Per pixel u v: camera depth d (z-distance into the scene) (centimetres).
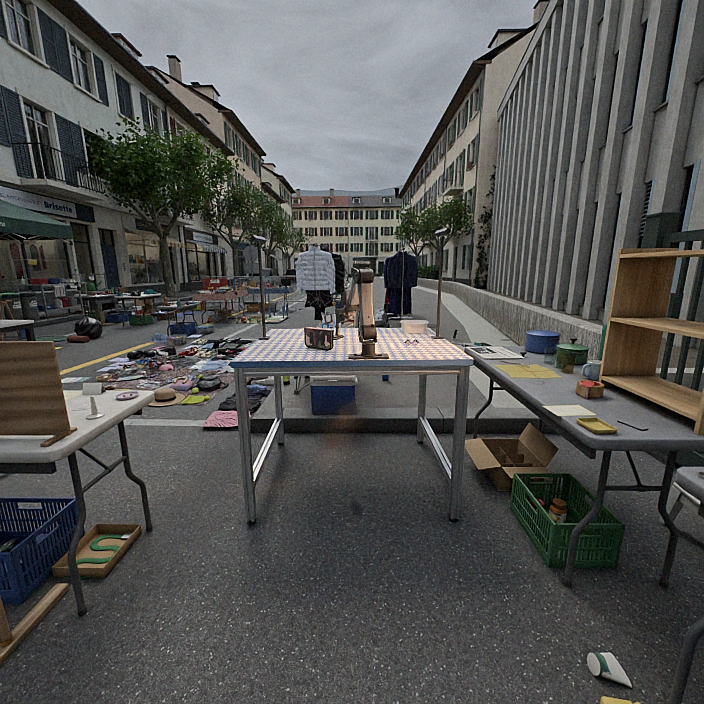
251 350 185.2
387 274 712.1
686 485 92.5
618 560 154.7
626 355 161.4
